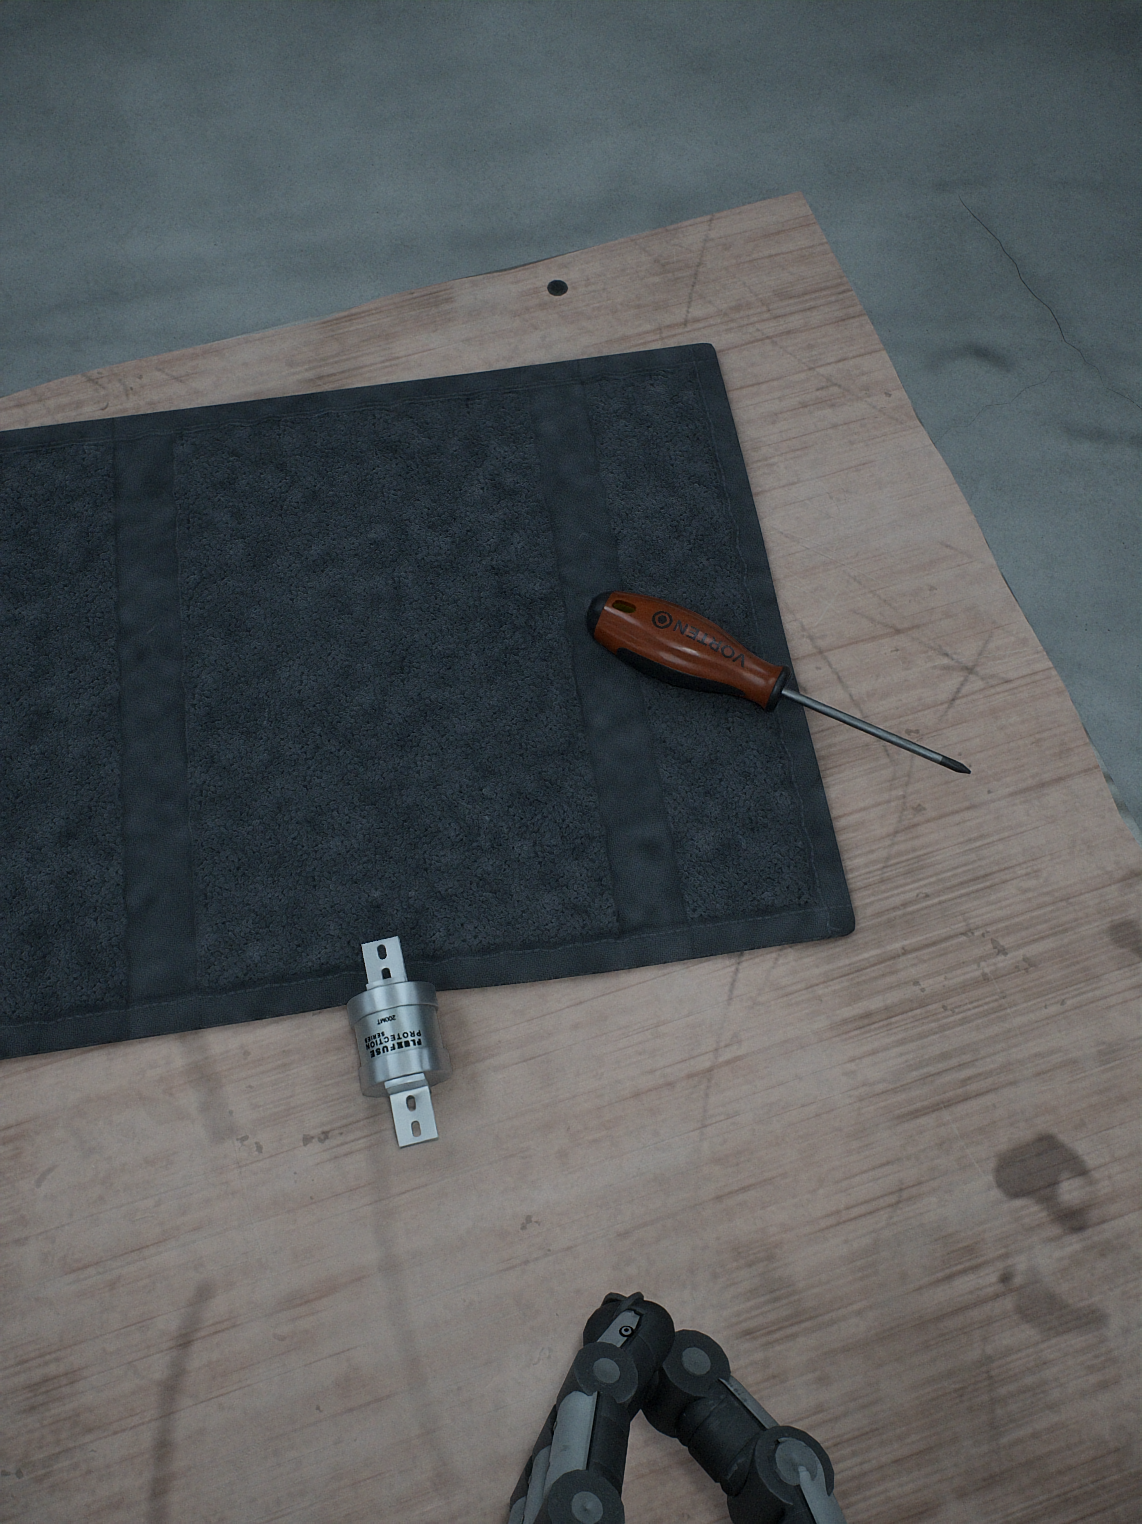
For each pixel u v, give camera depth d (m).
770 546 0.524
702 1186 0.430
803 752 0.486
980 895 0.469
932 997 0.455
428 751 0.484
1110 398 1.564
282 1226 0.425
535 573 0.514
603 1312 0.361
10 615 0.505
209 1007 0.448
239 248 1.645
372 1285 0.418
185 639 0.502
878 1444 0.402
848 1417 0.404
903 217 1.671
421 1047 0.421
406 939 0.457
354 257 1.641
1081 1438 0.403
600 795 0.478
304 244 1.648
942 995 0.455
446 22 1.800
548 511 0.525
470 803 0.477
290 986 0.451
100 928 0.458
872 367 0.558
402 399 0.546
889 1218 0.427
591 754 0.484
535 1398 0.406
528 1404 0.405
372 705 0.492
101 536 0.519
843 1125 0.438
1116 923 0.465
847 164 1.705
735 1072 0.444
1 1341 0.411
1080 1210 0.428
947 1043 0.449
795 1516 0.323
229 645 0.501
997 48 1.787
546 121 1.731
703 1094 0.442
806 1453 0.337
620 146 1.715
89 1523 0.392
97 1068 0.444
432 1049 0.421
